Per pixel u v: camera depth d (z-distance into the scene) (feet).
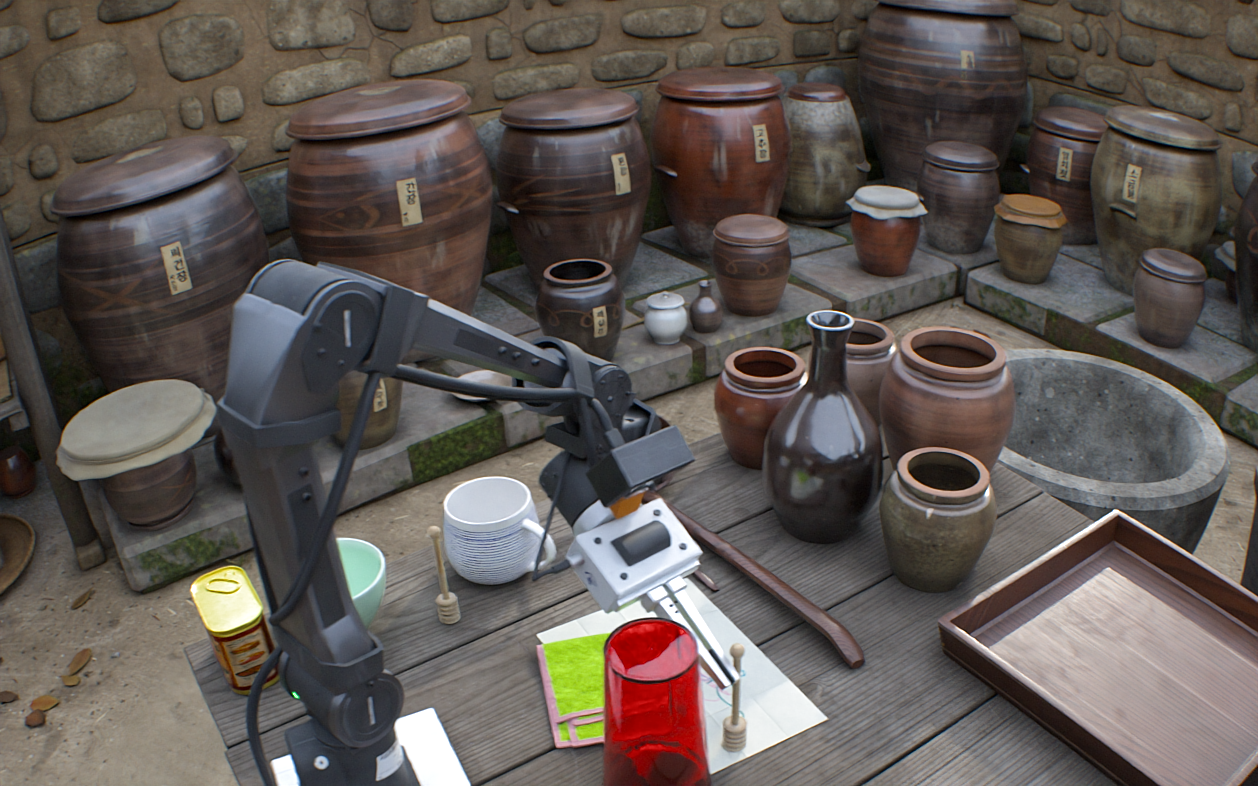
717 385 3.933
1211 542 6.679
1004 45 9.924
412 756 2.860
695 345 8.673
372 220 7.521
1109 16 9.731
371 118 7.173
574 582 3.512
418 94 7.425
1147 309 8.228
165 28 7.431
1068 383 5.035
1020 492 3.804
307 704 2.472
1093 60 10.231
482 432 7.885
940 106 10.290
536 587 3.502
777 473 3.462
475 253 8.274
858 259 9.870
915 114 10.514
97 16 7.046
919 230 9.450
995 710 2.903
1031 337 9.454
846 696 3.000
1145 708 2.804
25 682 6.198
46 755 5.649
